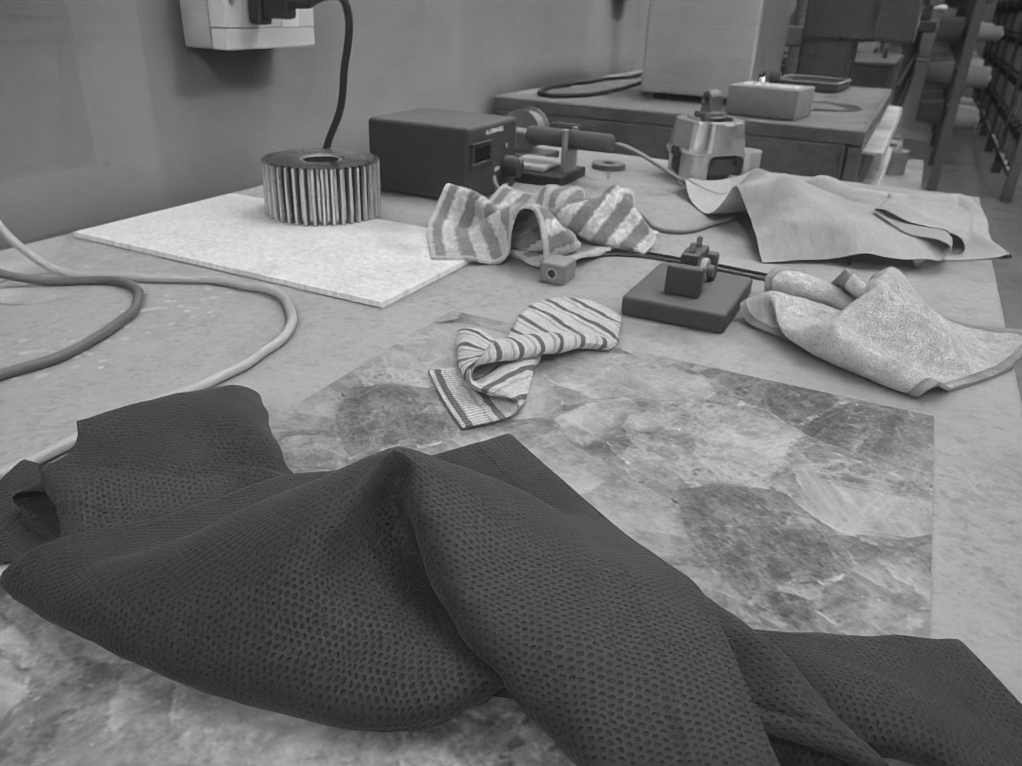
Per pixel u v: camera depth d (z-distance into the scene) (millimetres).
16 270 568
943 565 301
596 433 382
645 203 830
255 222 691
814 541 310
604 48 1648
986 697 240
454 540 239
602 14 1597
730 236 723
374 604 235
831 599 280
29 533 295
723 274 574
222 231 662
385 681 218
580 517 309
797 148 1075
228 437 337
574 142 884
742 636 234
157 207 735
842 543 310
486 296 554
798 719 207
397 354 457
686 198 859
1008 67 6841
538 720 210
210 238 642
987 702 238
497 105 1247
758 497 337
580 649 217
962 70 5042
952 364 459
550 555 250
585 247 659
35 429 368
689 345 488
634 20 1773
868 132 1100
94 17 639
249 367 433
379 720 216
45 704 227
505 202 796
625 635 225
